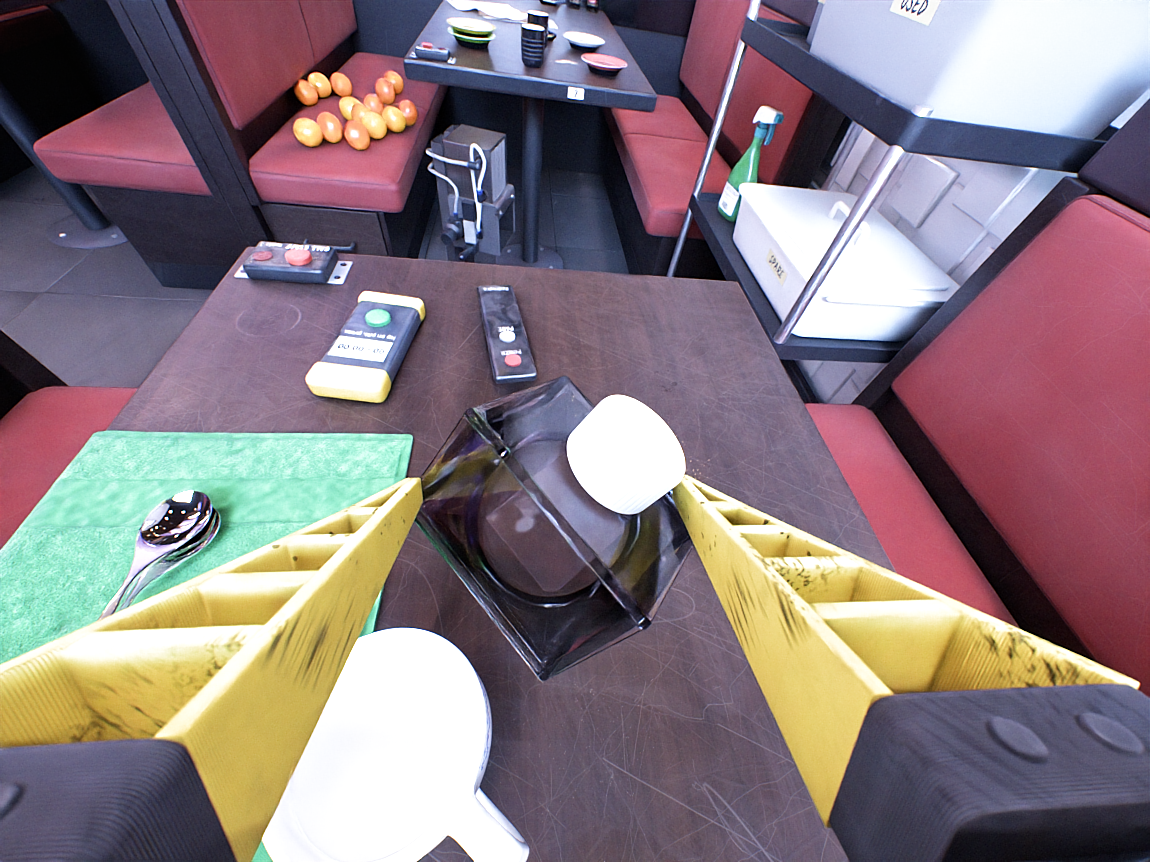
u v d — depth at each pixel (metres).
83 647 0.057
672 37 2.235
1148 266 0.517
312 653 0.068
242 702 0.053
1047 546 0.607
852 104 0.675
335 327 0.478
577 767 0.263
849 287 0.836
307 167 1.308
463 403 0.433
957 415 0.730
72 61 2.119
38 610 0.275
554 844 0.241
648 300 0.593
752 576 0.080
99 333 1.381
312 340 0.460
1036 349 0.621
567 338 0.519
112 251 1.639
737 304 0.616
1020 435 0.638
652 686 0.296
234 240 1.445
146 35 1.025
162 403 0.387
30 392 0.706
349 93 1.689
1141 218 0.538
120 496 0.326
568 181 2.601
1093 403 0.559
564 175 2.650
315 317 0.483
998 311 0.671
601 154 2.638
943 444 0.760
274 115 1.461
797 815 0.263
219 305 0.475
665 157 1.763
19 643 0.263
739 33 1.668
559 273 0.606
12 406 0.699
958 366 0.730
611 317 0.557
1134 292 0.525
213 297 0.482
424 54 1.179
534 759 0.263
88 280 1.524
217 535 0.317
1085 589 0.567
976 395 0.700
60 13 1.991
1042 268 0.616
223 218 1.387
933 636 0.068
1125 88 0.603
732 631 0.327
